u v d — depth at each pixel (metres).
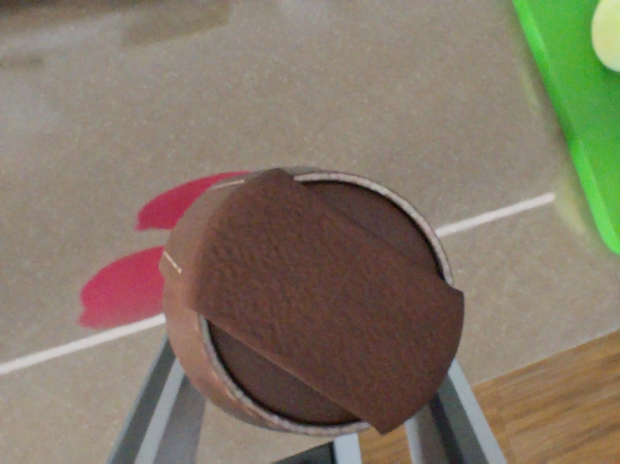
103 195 0.211
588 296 0.239
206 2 0.229
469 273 0.231
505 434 1.155
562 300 0.236
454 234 0.232
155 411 0.089
